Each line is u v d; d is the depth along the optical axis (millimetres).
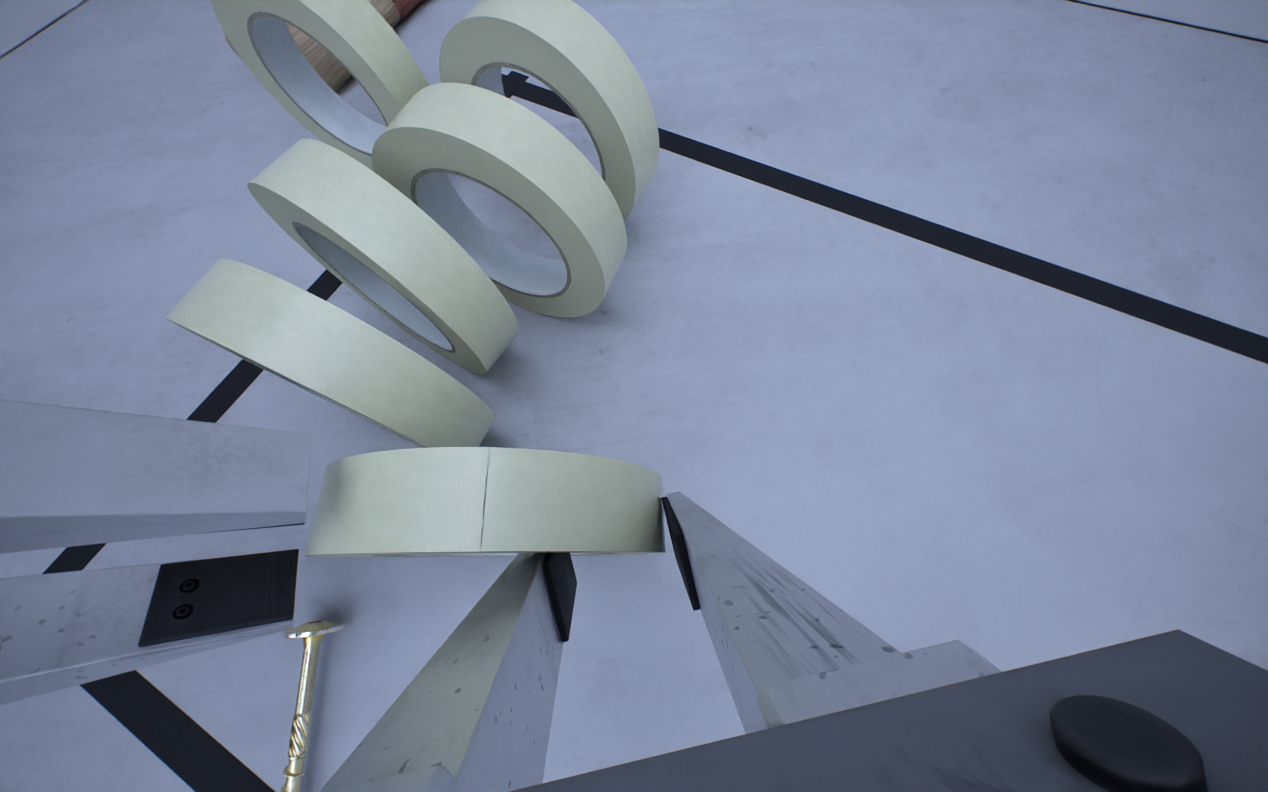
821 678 50
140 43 380
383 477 111
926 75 314
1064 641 185
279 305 131
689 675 188
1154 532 199
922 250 260
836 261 261
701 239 272
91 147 333
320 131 290
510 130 157
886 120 300
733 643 67
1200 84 297
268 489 99
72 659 107
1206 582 190
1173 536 198
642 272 265
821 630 64
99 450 86
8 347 270
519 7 178
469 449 111
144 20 393
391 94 229
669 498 144
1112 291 244
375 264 150
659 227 277
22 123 348
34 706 197
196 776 184
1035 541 200
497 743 67
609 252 189
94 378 258
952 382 229
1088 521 202
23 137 342
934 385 229
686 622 195
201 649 122
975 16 335
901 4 345
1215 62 304
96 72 368
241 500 94
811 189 281
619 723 183
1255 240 251
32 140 340
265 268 282
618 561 206
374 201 149
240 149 324
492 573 207
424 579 208
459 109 157
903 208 272
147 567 125
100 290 282
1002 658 184
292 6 206
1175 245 252
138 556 219
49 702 197
